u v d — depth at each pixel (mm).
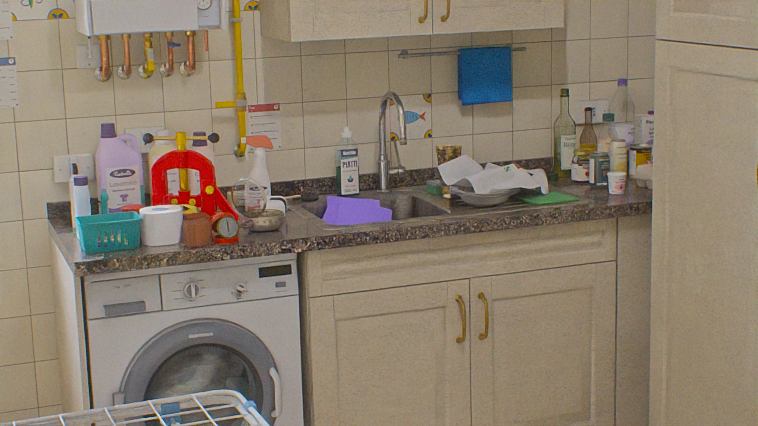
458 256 3820
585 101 4500
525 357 3962
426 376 3856
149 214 3530
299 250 3599
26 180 3917
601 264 3995
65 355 3831
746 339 3500
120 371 3553
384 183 4182
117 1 3662
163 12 3712
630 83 4582
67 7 3868
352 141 4258
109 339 3526
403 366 3823
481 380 3922
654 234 3882
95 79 3935
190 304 3584
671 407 3887
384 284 3753
